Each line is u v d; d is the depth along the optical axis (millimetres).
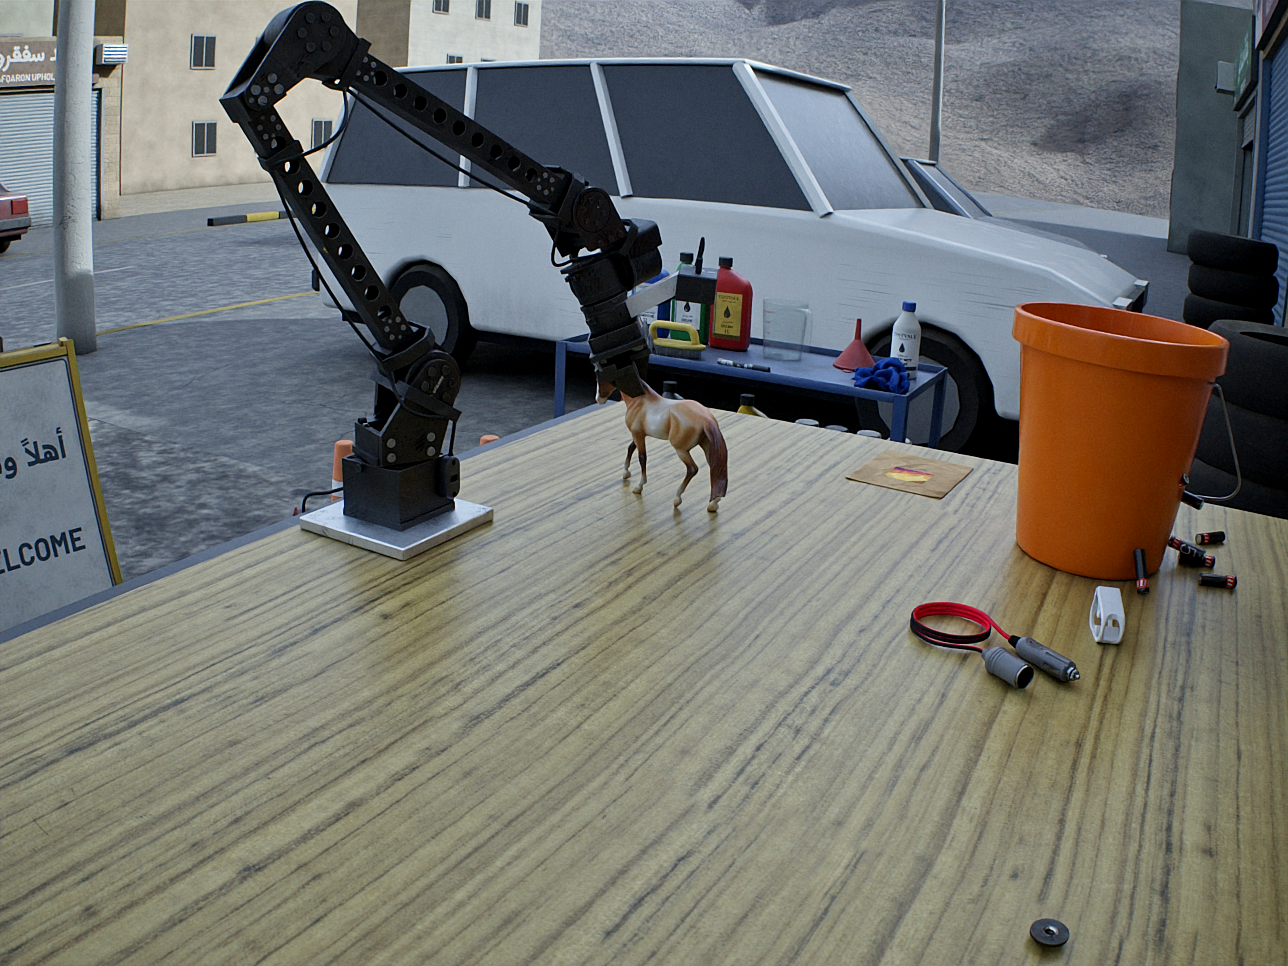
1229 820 659
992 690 863
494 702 820
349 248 1075
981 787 721
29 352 2319
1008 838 659
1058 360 1060
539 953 549
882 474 1449
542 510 1253
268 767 704
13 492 2236
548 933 566
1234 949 526
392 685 835
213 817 639
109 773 669
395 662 873
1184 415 1025
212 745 723
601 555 1127
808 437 1621
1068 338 1033
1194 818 666
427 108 1053
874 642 950
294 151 974
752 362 2640
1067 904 587
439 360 1119
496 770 728
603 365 1264
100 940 508
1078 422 1058
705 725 802
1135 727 797
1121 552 1084
